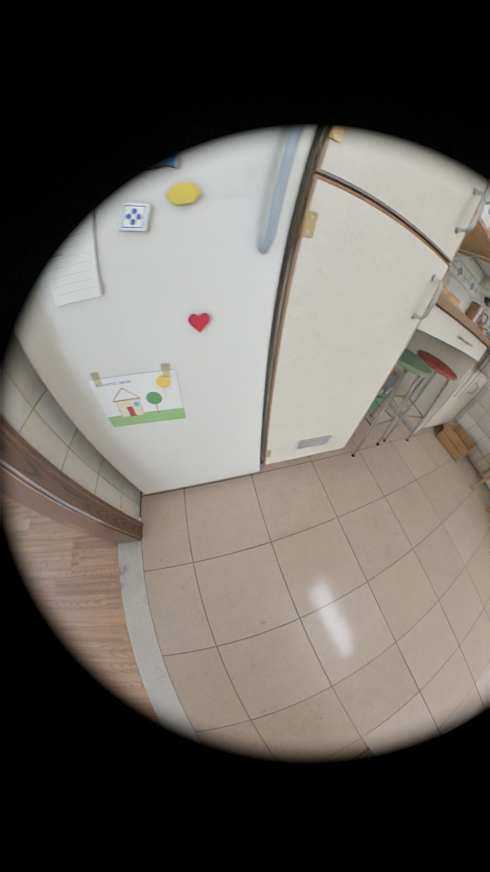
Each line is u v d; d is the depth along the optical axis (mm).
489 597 655
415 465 1191
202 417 457
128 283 157
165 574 493
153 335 246
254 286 262
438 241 242
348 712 288
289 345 392
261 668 379
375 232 222
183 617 422
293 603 564
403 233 226
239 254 206
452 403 1189
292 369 452
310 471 956
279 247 217
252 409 513
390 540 813
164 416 393
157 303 209
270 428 609
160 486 610
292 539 724
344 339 430
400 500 978
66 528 394
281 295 311
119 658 221
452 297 452
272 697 308
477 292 978
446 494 1098
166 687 226
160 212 101
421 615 588
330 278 290
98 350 201
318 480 935
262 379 445
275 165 98
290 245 235
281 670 387
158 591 445
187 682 269
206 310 261
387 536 824
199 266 196
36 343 105
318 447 854
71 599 254
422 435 1447
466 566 779
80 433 313
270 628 485
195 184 87
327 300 330
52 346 132
